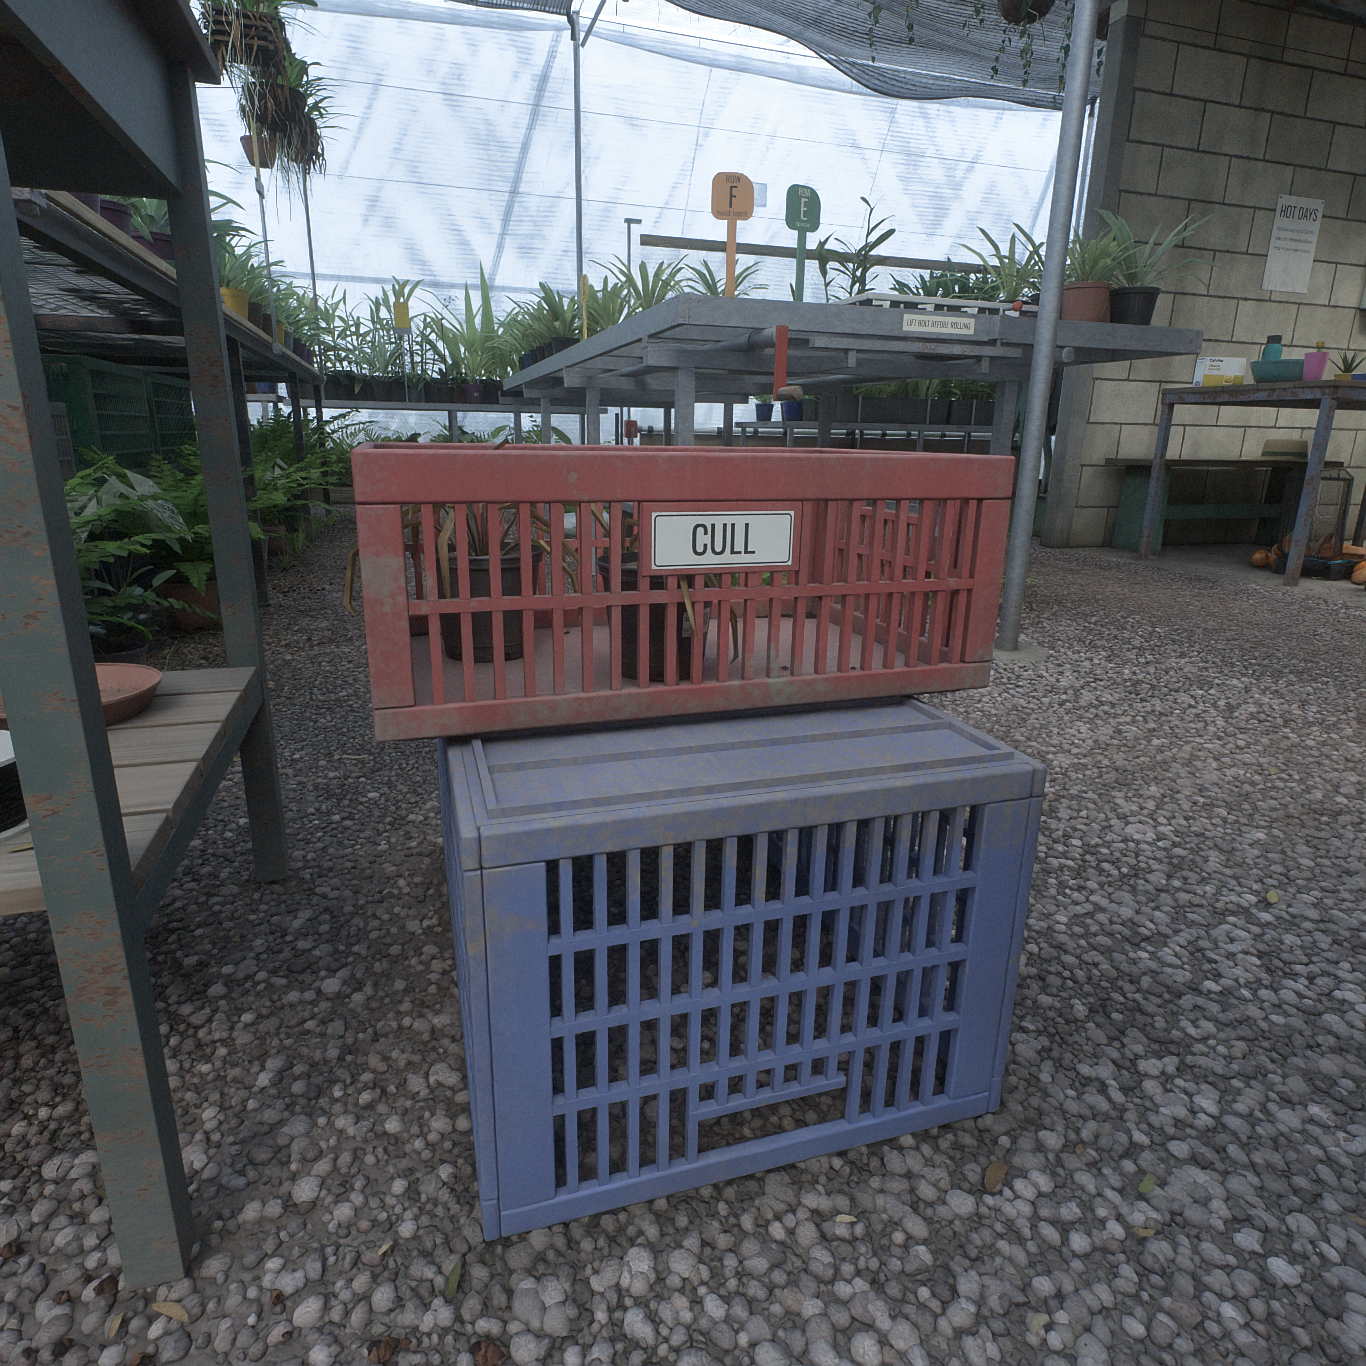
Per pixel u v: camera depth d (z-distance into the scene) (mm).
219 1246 560
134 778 625
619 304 3639
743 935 911
